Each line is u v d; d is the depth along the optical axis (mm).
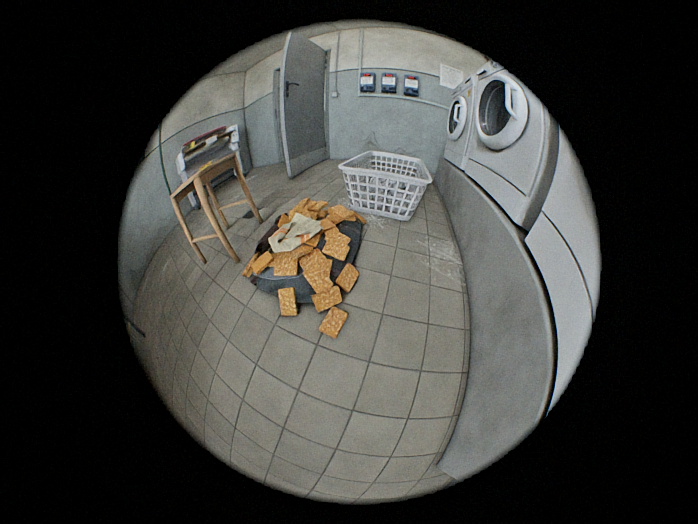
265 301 436
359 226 668
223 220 660
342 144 1633
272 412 203
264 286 435
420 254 600
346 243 545
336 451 142
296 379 289
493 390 143
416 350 354
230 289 448
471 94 256
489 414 96
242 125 1301
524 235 262
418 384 288
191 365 187
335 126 1431
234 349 305
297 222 560
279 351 336
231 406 164
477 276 423
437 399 246
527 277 182
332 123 1399
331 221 596
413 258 584
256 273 416
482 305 350
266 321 391
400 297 469
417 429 187
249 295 443
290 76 414
